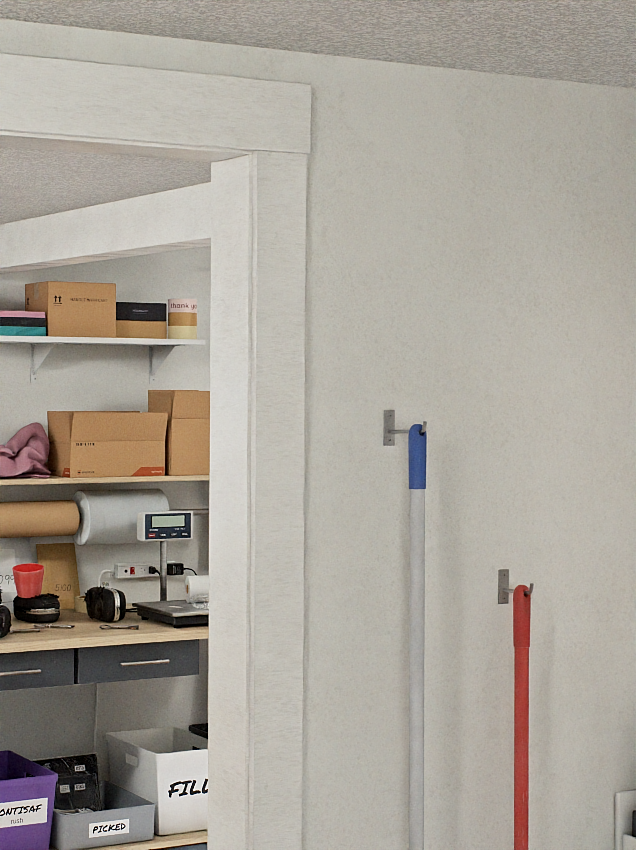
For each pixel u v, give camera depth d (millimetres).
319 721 2830
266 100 2736
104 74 2606
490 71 2948
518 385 3003
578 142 3052
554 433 3042
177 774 6116
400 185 2880
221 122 2700
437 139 2913
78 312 6338
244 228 2759
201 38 2681
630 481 3125
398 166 2877
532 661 3030
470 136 2944
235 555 2790
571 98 3043
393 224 2875
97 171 4392
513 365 2997
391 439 2879
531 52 2777
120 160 4170
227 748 2817
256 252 2738
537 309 3019
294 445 2777
